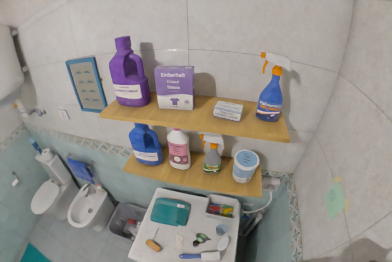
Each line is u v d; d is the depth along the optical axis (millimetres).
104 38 607
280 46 489
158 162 824
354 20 317
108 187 1582
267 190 993
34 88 928
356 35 327
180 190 1218
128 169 815
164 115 575
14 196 1206
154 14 515
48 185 1501
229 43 533
